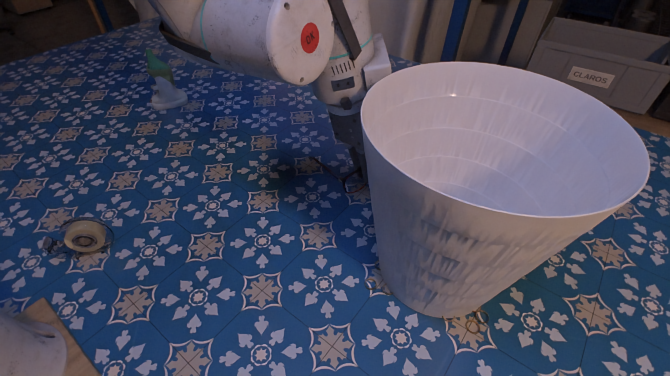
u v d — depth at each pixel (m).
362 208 0.649
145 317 0.498
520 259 0.321
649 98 1.095
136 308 0.508
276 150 0.778
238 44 0.352
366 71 0.441
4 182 0.709
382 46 0.466
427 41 1.403
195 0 0.370
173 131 0.836
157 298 0.519
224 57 0.384
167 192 0.684
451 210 0.284
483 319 0.492
